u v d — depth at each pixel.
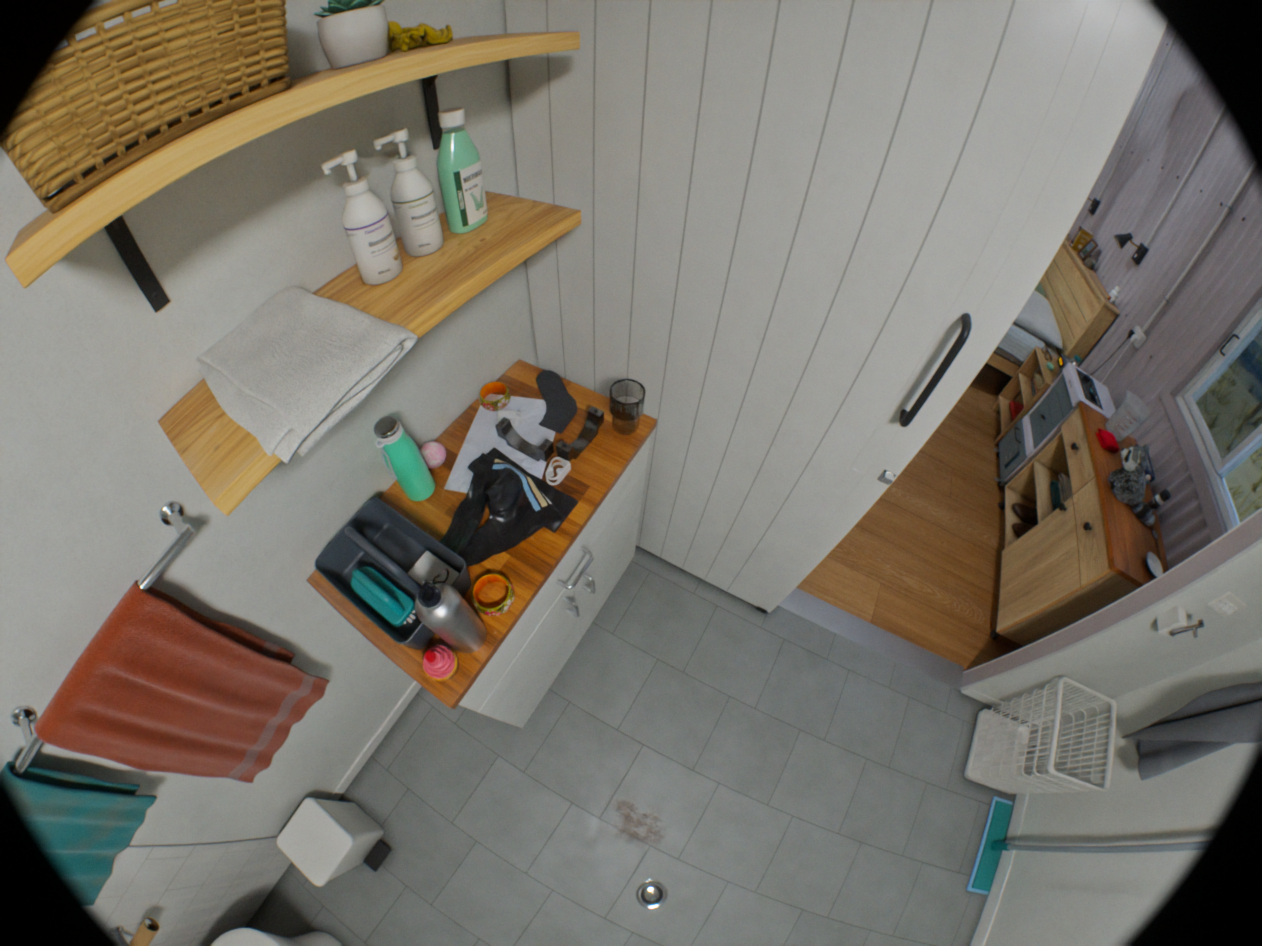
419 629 0.697
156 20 0.134
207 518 0.556
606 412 1.110
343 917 0.917
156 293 0.365
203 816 0.629
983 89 0.366
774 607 1.637
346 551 0.815
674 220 0.776
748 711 1.470
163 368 0.417
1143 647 0.781
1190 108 0.882
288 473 0.689
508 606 0.792
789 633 1.647
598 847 1.180
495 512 0.903
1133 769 0.721
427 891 1.032
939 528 1.943
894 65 0.410
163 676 0.450
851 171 0.555
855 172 0.553
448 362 0.971
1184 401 1.081
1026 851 0.935
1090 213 2.036
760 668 1.566
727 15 0.463
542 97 0.695
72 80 0.109
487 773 1.308
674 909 1.052
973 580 1.773
